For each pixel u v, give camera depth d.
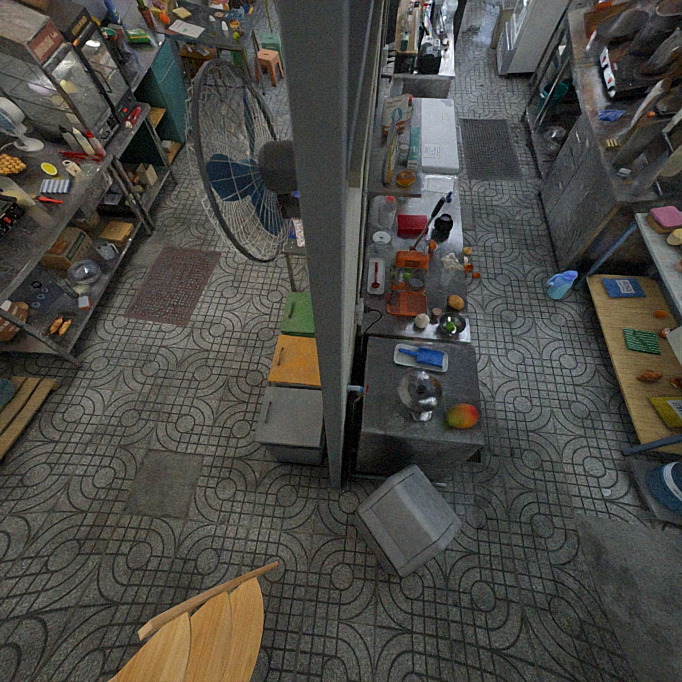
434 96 3.593
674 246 2.491
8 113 2.781
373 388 1.831
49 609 2.178
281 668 2.016
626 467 2.547
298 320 2.444
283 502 2.411
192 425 2.671
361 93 0.707
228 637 1.517
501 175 4.152
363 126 0.650
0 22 2.625
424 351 1.914
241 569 2.222
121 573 2.223
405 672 2.013
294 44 0.368
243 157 4.308
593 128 3.097
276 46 5.157
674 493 2.202
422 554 1.593
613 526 2.369
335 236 0.570
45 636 2.134
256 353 2.978
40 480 2.489
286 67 0.384
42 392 2.726
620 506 2.426
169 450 2.579
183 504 2.403
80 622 2.141
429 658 2.039
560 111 4.483
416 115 2.186
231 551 2.269
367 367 1.891
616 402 2.784
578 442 2.627
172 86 4.054
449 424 1.686
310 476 2.494
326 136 0.440
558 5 4.699
